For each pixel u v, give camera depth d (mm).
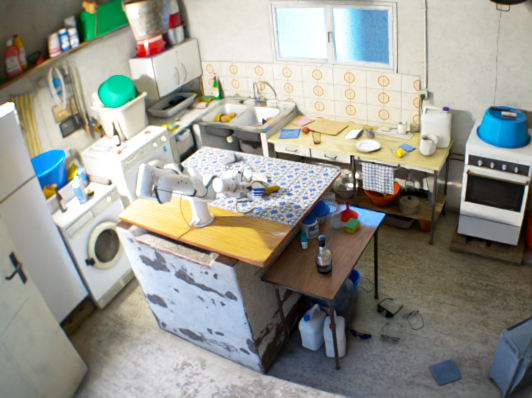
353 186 3793
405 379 2734
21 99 2778
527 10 2910
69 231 2802
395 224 4005
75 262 2960
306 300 3042
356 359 2885
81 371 2649
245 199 2687
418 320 3136
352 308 3129
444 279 3456
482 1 3015
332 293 2394
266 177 2881
